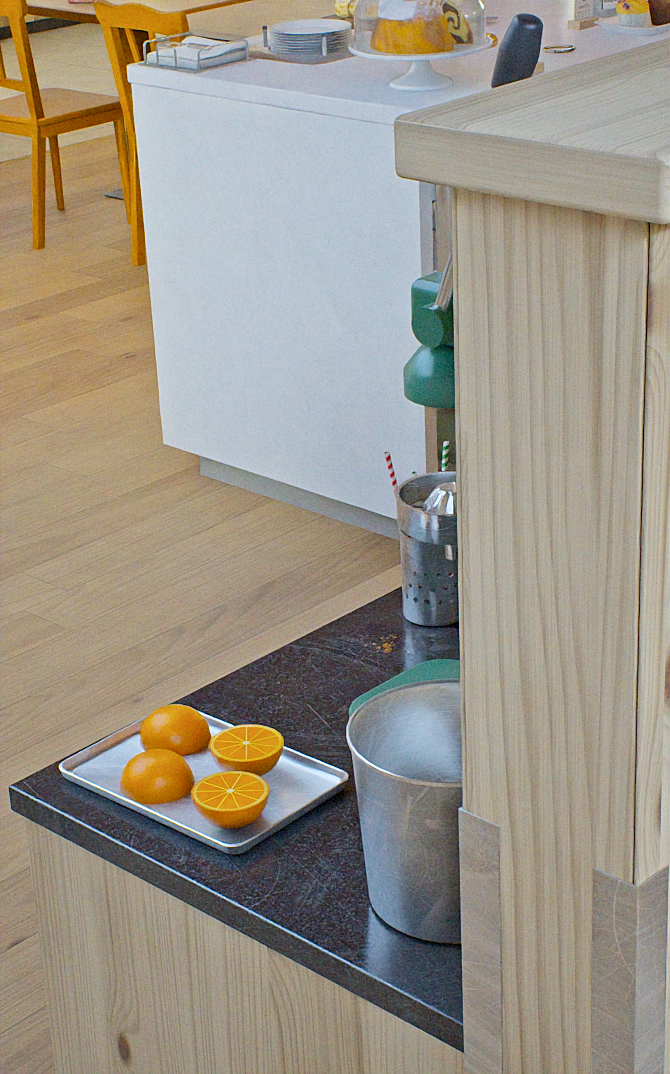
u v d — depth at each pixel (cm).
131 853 184.4
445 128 118.5
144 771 190.8
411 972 165.7
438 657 216.2
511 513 129.0
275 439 466.8
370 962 167.2
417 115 120.6
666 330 117.5
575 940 139.1
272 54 460.7
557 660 130.8
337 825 186.5
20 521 478.1
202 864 181.6
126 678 402.8
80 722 387.1
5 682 403.5
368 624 224.2
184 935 183.9
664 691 128.8
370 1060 170.5
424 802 162.1
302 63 449.6
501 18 490.9
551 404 123.5
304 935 171.0
